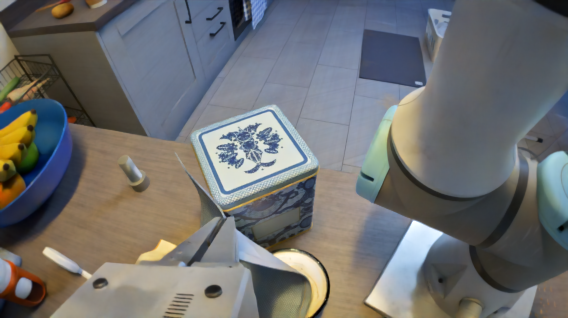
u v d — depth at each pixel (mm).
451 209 192
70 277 340
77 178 442
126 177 443
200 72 1703
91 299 87
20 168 414
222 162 276
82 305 84
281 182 264
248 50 2278
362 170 225
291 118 1790
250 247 227
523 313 289
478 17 89
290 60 2173
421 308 308
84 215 400
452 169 160
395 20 2621
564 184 167
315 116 1797
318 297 295
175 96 1518
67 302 84
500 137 126
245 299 97
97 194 423
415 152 173
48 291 325
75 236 378
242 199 256
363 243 374
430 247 351
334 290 338
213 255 143
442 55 125
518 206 180
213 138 295
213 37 1770
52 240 372
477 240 204
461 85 117
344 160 1591
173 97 1502
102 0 914
